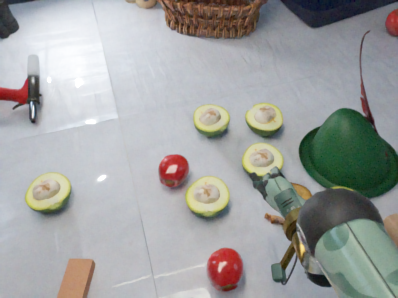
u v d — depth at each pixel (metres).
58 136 1.139
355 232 0.329
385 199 0.958
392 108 1.150
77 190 1.015
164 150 1.088
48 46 1.422
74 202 0.992
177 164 0.957
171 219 0.947
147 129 1.143
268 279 0.844
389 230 0.815
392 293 0.287
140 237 0.918
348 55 1.315
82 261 0.862
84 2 1.603
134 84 1.273
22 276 0.876
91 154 1.091
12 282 0.869
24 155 1.099
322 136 0.988
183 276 0.856
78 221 0.956
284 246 0.890
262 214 0.945
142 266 0.874
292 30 1.422
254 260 0.872
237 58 1.336
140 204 0.977
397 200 0.955
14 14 1.561
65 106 1.220
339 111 0.969
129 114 1.184
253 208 0.956
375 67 1.268
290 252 0.627
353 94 1.195
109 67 1.332
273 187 0.657
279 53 1.342
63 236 0.933
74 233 0.936
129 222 0.946
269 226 0.923
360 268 0.309
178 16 1.368
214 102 1.202
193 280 0.849
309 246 0.360
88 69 1.332
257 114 1.067
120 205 0.979
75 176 1.044
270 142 1.089
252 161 0.971
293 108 1.170
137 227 0.936
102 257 0.894
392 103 1.163
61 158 1.086
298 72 1.274
